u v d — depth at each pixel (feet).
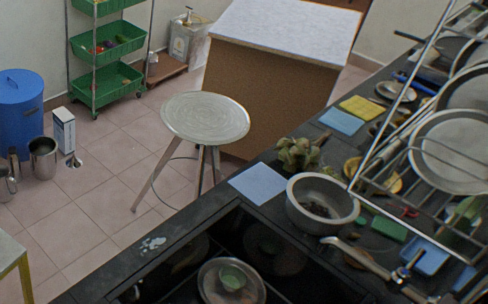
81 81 9.984
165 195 8.021
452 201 4.526
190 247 4.274
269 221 4.353
